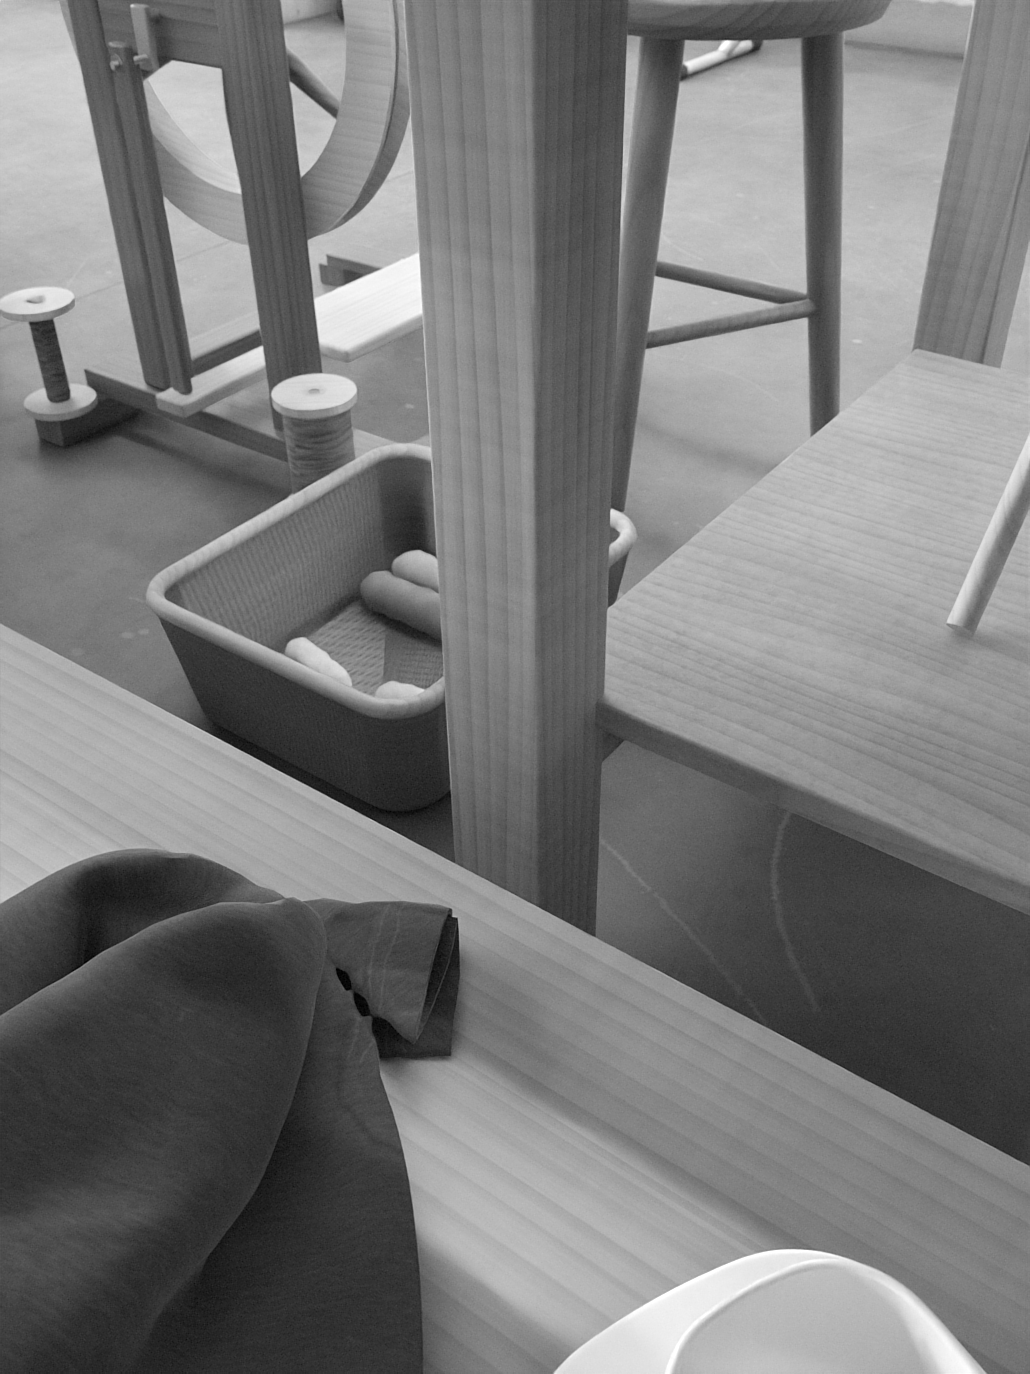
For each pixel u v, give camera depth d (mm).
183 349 1223
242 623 1029
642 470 1316
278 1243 344
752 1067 401
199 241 1896
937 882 855
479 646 616
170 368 1240
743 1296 274
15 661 577
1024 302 1661
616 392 1152
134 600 1139
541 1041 410
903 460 864
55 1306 289
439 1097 394
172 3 1068
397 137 1105
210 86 2663
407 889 463
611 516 1016
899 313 1638
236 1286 332
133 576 1170
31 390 1492
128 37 1118
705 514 1244
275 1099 352
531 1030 413
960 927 824
